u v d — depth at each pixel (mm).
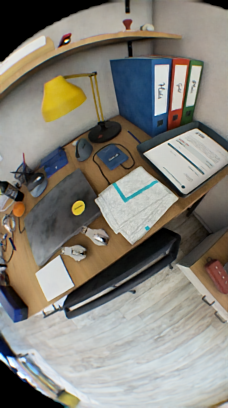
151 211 362
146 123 440
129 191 379
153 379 539
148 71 228
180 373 574
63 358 539
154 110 364
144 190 380
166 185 404
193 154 440
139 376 557
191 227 1112
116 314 849
